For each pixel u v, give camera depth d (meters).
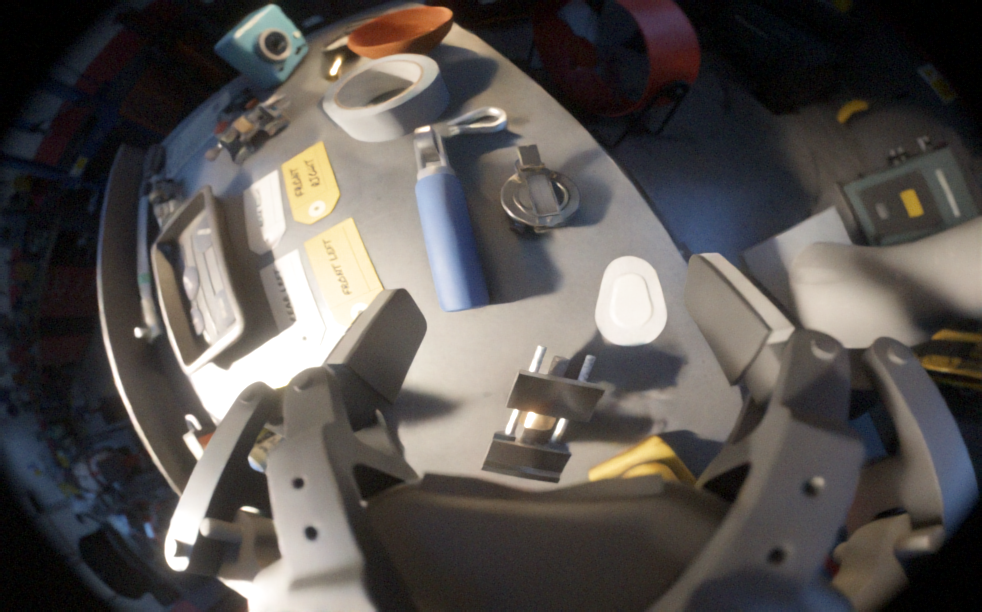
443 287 0.184
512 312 0.212
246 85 0.248
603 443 0.206
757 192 0.984
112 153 0.706
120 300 0.215
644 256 0.203
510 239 0.212
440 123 0.217
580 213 0.207
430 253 0.188
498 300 0.213
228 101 0.249
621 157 1.047
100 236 0.187
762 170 0.976
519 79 0.210
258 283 0.233
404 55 0.174
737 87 0.961
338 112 0.179
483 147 0.213
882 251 0.176
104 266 0.193
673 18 0.351
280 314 0.229
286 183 0.230
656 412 0.202
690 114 1.006
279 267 0.229
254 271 0.234
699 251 1.023
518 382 0.171
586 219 0.207
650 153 1.034
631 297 0.202
